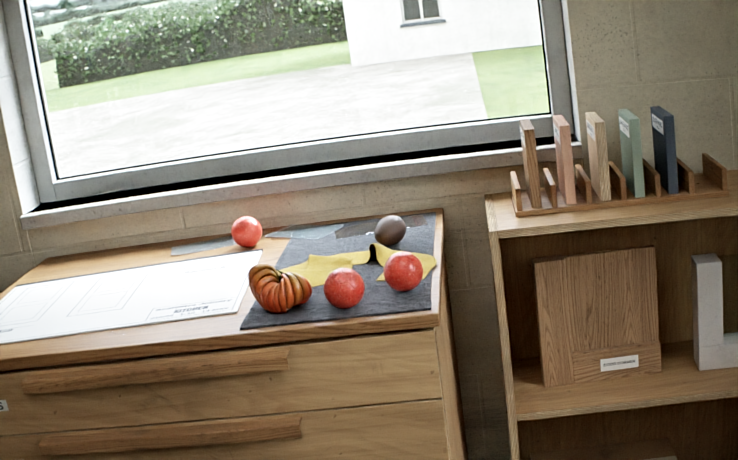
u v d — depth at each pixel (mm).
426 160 2279
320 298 1785
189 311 1821
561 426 2505
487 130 2384
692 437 2493
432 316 1643
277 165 2448
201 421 1745
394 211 2351
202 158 2466
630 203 2051
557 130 2072
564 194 2099
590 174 2288
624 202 2052
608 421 2492
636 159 2033
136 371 1683
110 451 1740
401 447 1734
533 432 2515
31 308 1999
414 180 2322
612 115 2237
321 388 1705
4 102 2340
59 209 2391
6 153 2361
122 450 1737
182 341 1688
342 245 2113
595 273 2184
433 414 1708
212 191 2332
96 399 1744
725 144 2238
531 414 2155
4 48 2351
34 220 2385
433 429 1718
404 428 1721
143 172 2475
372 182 2331
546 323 2210
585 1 2151
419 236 2097
